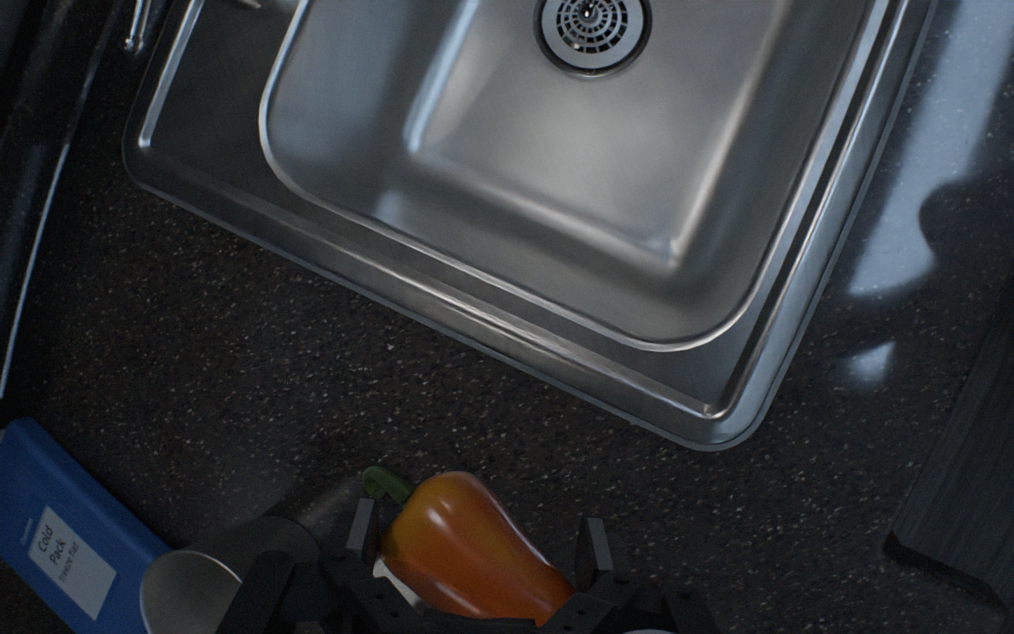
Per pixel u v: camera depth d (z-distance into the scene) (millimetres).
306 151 473
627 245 548
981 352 1195
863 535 391
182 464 473
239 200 443
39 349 493
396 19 513
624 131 545
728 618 410
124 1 459
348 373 444
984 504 1210
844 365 387
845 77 373
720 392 399
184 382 468
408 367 436
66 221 480
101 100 467
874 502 389
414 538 280
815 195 380
